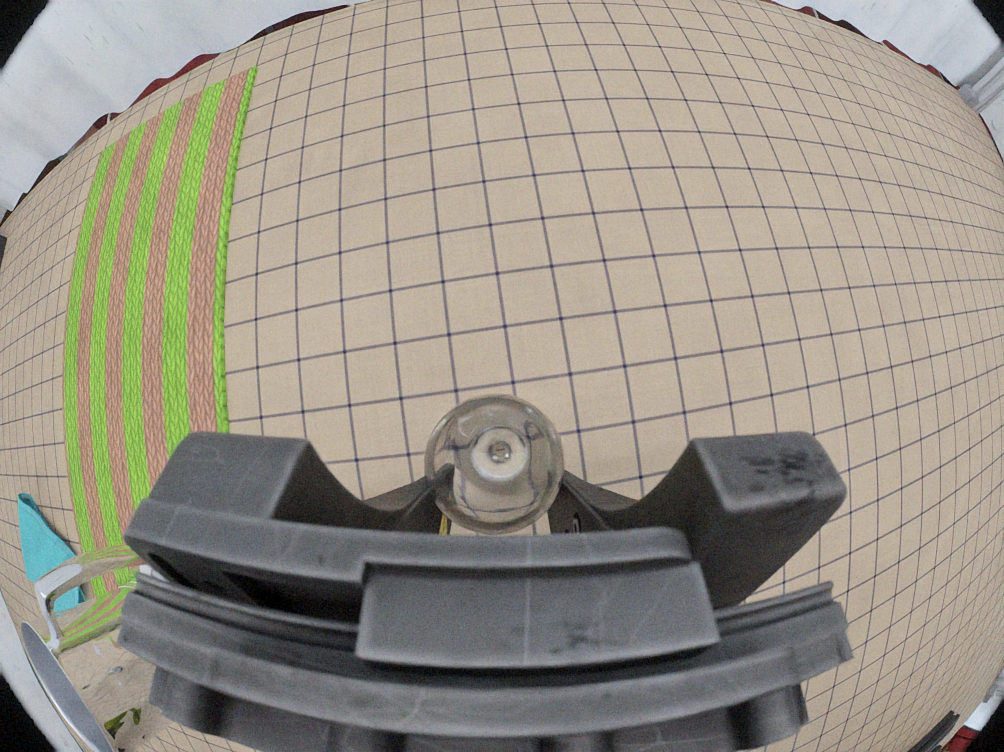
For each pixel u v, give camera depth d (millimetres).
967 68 191
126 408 202
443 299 211
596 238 213
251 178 222
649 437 202
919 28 188
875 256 212
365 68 231
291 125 226
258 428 204
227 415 205
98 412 202
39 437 205
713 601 55
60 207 230
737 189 217
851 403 202
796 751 172
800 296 209
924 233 215
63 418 202
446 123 223
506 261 212
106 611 122
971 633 170
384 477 201
